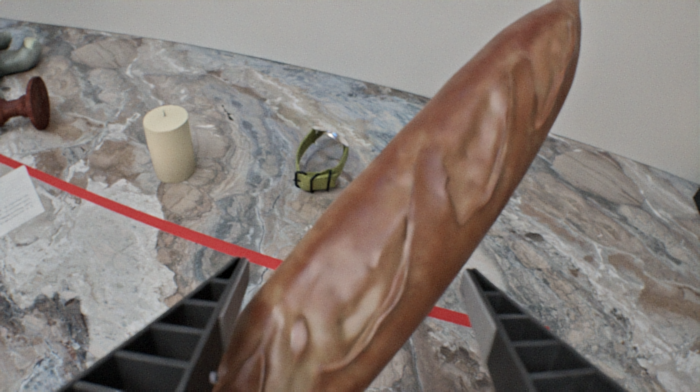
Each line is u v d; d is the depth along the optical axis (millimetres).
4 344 297
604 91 566
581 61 550
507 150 160
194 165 484
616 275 443
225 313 120
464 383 341
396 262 144
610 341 378
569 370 98
